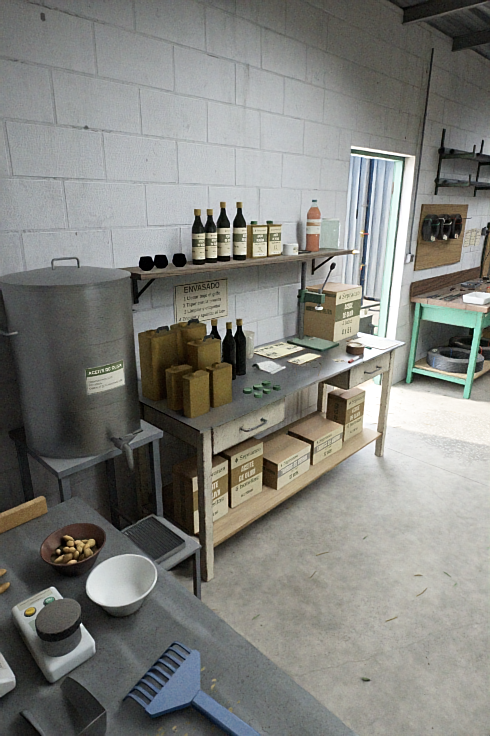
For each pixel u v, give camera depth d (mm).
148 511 2491
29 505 1309
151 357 2108
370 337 3223
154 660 919
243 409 2091
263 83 2584
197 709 811
